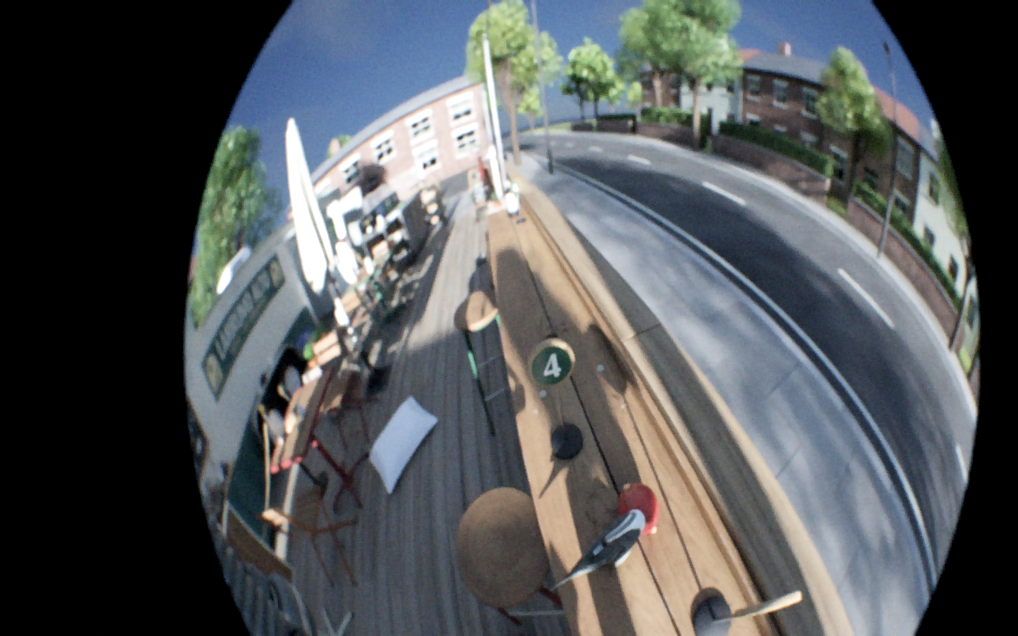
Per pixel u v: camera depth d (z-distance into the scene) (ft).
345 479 4.600
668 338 2.080
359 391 7.222
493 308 4.729
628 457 1.654
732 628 0.855
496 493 2.498
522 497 2.460
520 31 20.417
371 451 5.236
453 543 4.175
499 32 20.883
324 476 4.751
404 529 4.258
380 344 8.949
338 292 5.386
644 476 1.554
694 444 1.464
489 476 5.147
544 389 2.105
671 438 1.588
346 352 7.012
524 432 1.860
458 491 4.922
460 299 10.088
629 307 2.397
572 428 1.810
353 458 5.384
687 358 1.917
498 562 2.036
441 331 8.803
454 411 6.362
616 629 1.000
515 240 4.278
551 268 3.414
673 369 1.865
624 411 1.814
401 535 4.157
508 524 2.284
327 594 2.593
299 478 4.578
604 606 1.090
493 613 3.351
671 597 1.064
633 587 1.137
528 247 3.987
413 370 7.628
